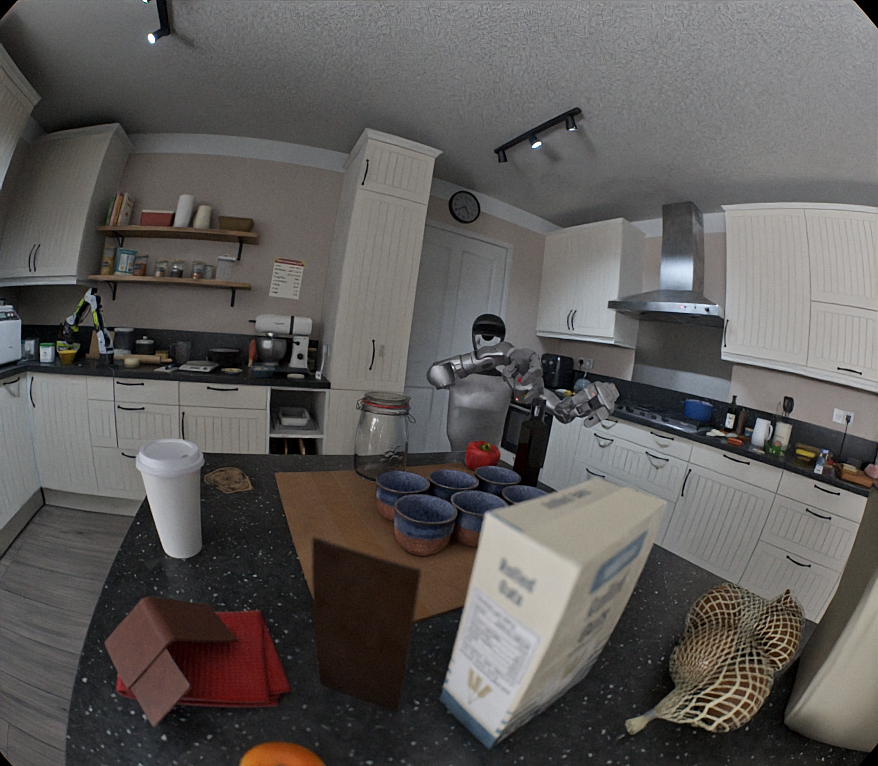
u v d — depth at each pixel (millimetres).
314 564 208
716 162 1327
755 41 395
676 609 342
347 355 1937
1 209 708
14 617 391
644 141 1443
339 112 1650
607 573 179
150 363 1637
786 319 1295
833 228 902
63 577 801
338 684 222
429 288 2742
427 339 2815
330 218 2280
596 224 2596
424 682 251
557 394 2744
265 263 2142
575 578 148
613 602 210
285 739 158
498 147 1947
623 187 2077
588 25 750
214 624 234
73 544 1033
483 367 948
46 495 1173
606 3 599
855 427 1009
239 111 1510
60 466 1191
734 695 135
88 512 1335
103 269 1480
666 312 1996
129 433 1419
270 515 507
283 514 519
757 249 1419
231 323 2113
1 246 835
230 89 1261
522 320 3203
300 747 136
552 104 1369
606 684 239
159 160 1592
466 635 208
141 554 314
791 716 85
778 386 1568
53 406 1147
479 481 624
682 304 1854
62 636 527
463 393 1137
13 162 634
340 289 1862
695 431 1734
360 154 1846
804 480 1030
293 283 2259
